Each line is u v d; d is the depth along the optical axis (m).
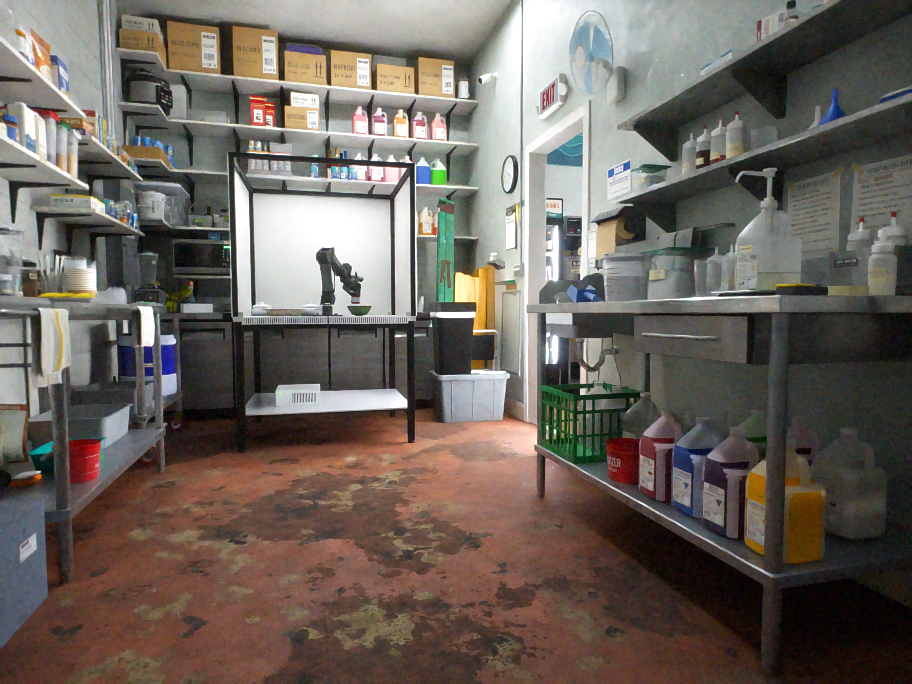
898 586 1.719
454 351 4.467
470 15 4.936
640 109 2.975
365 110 5.681
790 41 1.831
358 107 5.394
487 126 5.351
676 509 1.791
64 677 1.375
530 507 2.549
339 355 4.923
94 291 2.738
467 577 1.879
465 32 5.234
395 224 4.649
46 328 1.519
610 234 2.988
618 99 3.142
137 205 4.561
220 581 1.858
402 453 3.529
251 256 4.462
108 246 4.155
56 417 1.814
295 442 3.837
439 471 3.128
